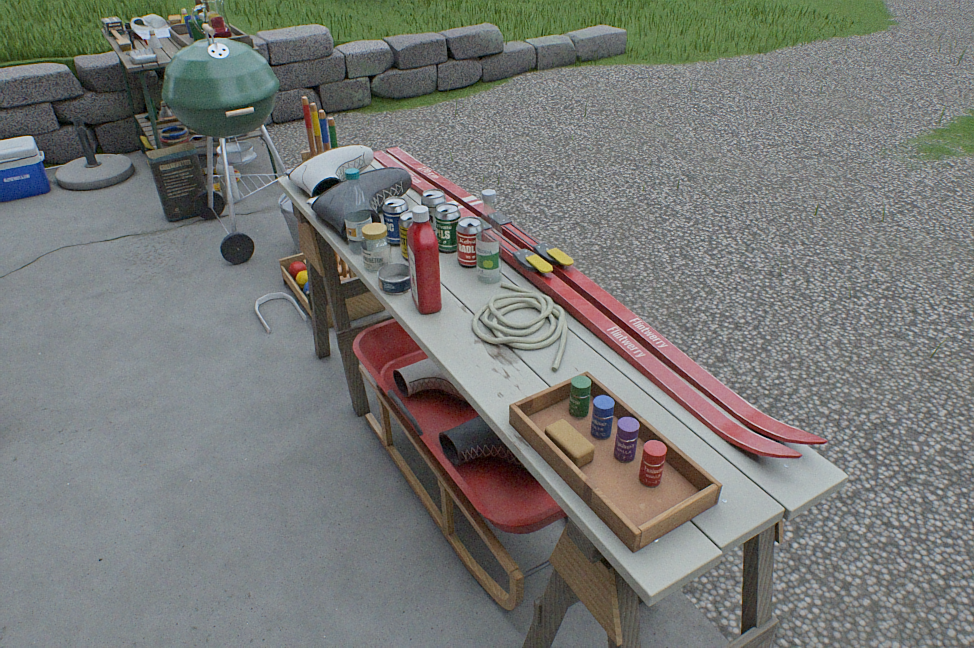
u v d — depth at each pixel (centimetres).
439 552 195.7
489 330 155.4
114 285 311.5
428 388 209.1
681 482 118.6
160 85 427.6
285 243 340.2
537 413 132.8
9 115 396.5
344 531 201.9
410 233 153.1
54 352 272.4
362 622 178.9
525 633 175.9
